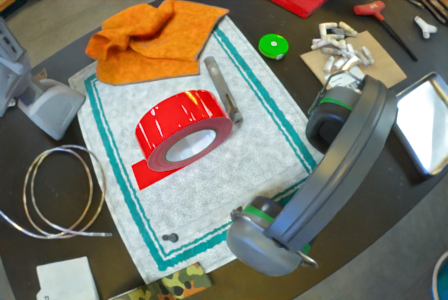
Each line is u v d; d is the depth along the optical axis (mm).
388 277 1108
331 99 287
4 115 400
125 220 340
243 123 387
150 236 334
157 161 300
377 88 179
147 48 409
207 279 313
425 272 1101
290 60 430
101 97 402
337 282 1113
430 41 468
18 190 352
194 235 336
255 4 477
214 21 430
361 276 1118
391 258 1141
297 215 174
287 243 189
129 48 417
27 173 354
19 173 362
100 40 413
